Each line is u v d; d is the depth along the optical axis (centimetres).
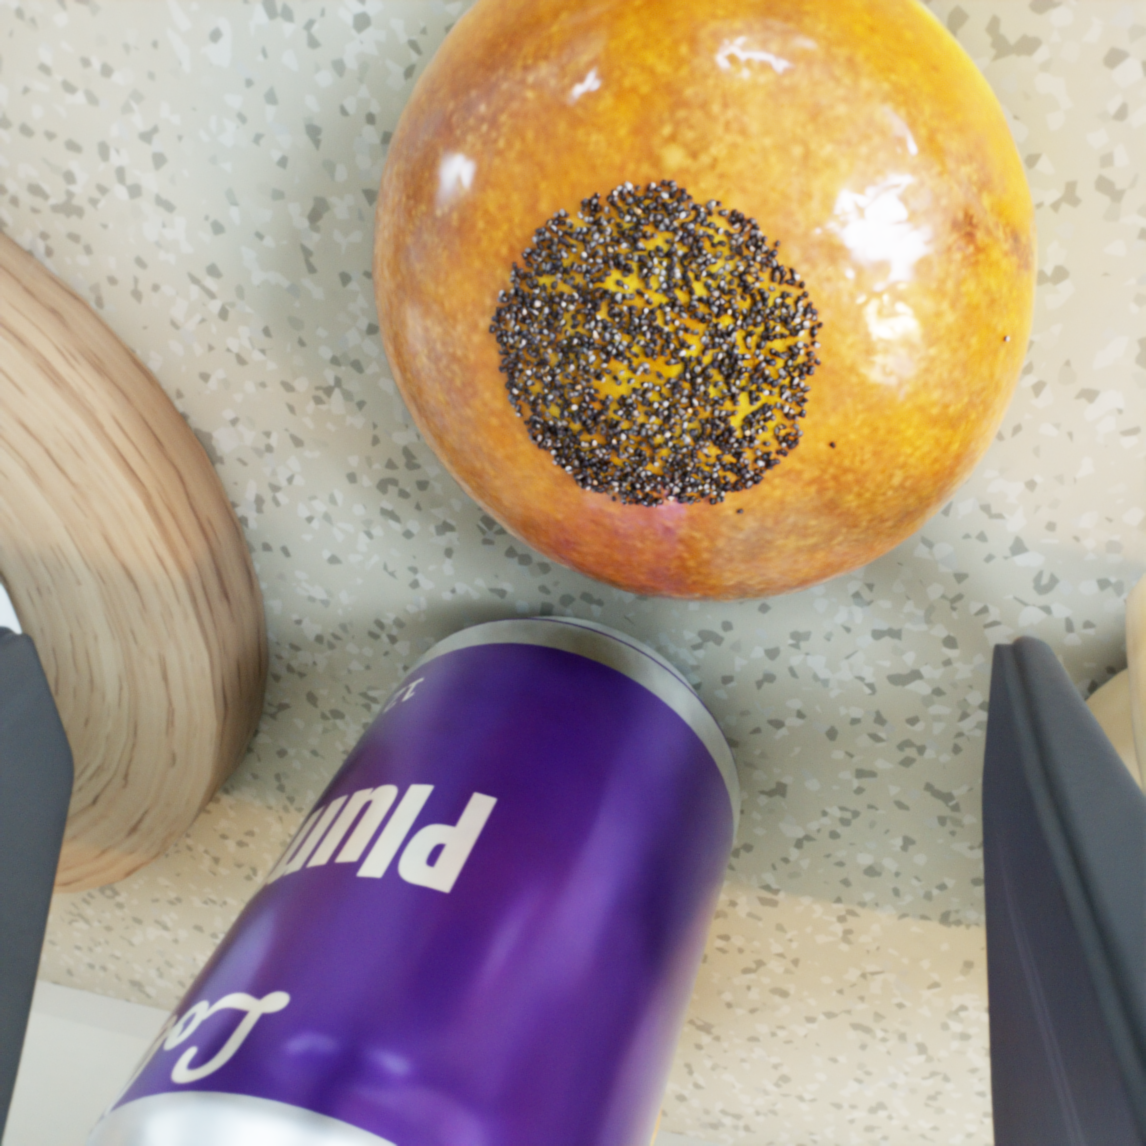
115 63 18.9
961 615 20.2
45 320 20.5
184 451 21.9
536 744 18.4
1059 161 16.2
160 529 21.2
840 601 20.7
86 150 19.8
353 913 15.7
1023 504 18.9
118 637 22.7
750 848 24.2
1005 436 18.4
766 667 21.8
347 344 20.5
